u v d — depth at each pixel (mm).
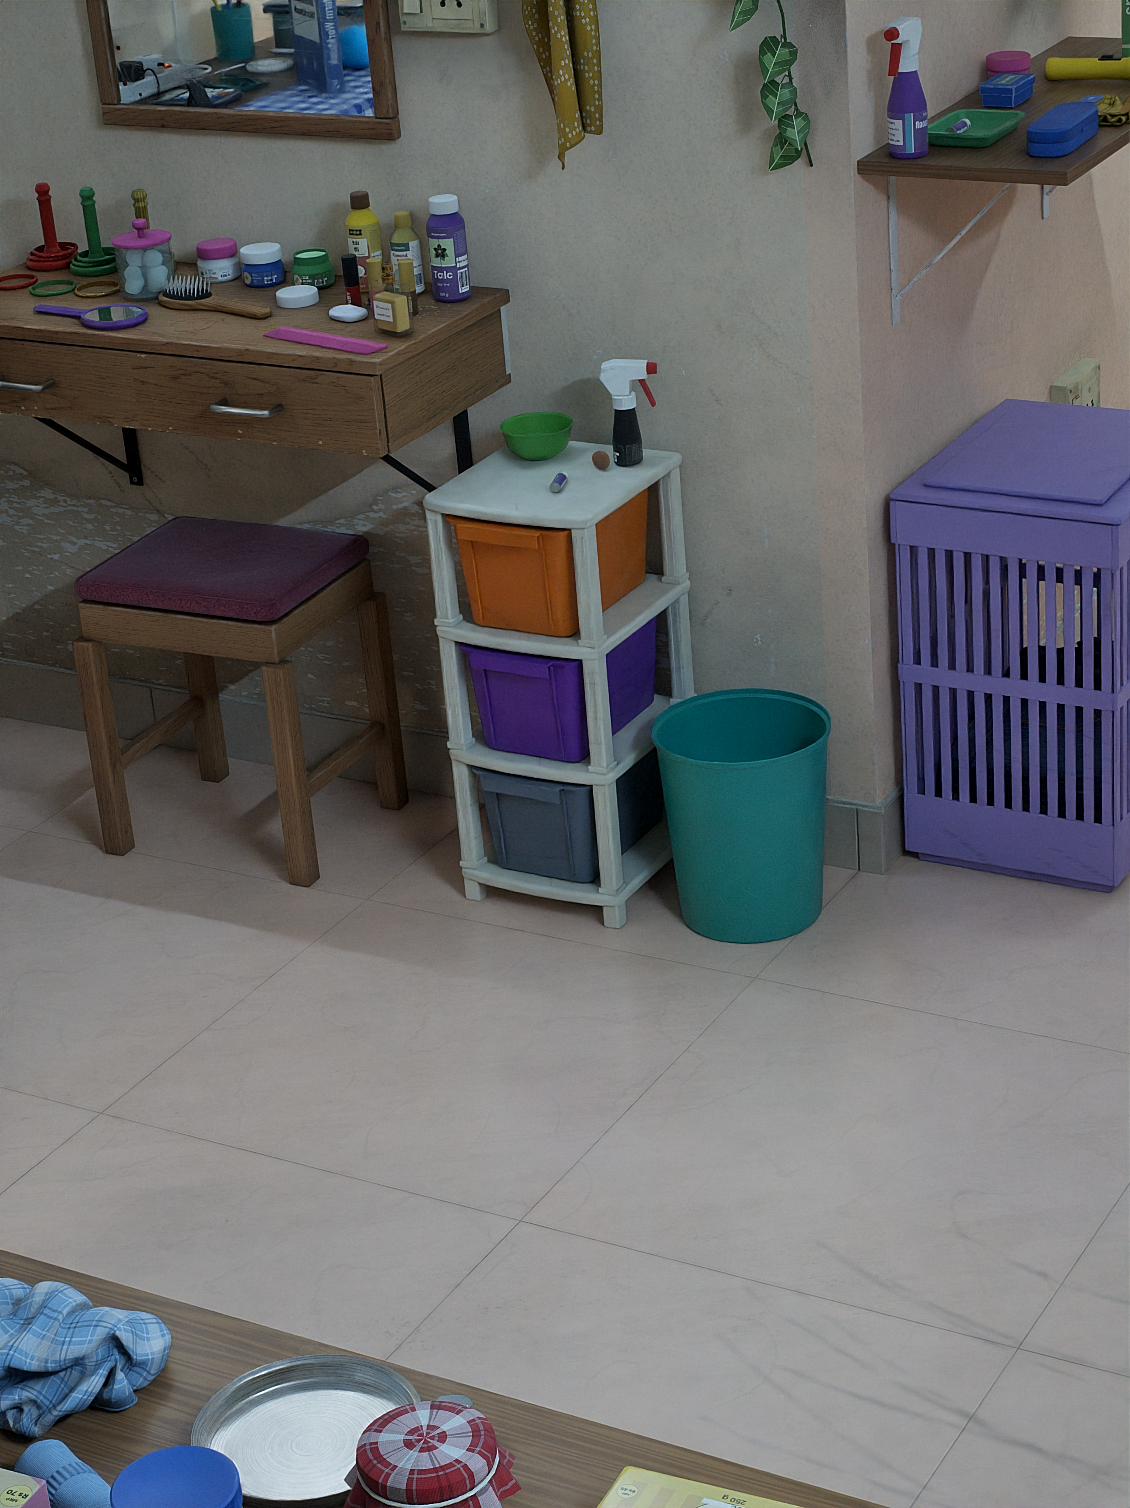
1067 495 3828
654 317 3948
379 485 4294
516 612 3908
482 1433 1973
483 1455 1956
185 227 4280
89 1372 2202
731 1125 3561
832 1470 2963
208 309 4057
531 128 3924
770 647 4069
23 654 4800
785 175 3766
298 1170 3545
